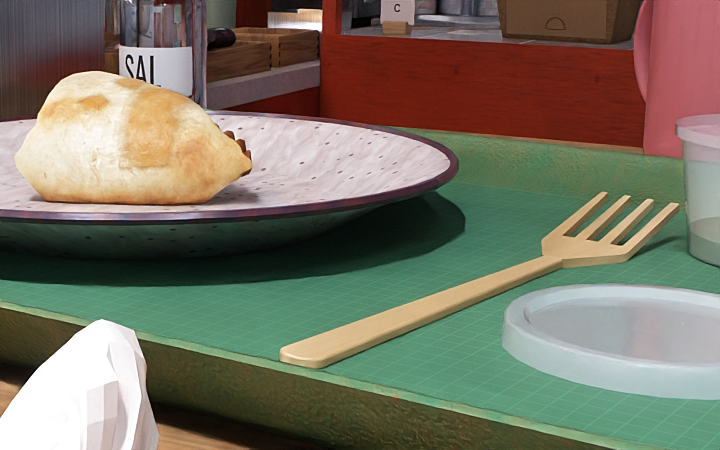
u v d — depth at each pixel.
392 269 0.358
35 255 0.380
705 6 0.460
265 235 0.361
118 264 0.368
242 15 5.840
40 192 0.421
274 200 0.420
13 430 0.166
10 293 0.342
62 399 0.164
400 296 0.332
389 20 2.660
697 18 0.464
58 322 0.275
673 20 0.474
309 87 2.663
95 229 0.346
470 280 0.346
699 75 0.467
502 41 2.510
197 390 0.264
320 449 0.261
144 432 0.175
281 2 6.194
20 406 0.168
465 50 2.518
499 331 0.303
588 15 2.467
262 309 0.323
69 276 0.356
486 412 0.217
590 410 0.254
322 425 0.247
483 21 4.328
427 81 2.573
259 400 0.253
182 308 0.325
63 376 0.164
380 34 2.661
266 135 0.487
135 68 0.609
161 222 0.333
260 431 0.270
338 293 0.336
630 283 0.342
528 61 2.457
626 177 0.450
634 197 0.439
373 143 0.454
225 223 0.344
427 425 0.228
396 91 2.612
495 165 0.478
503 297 0.330
